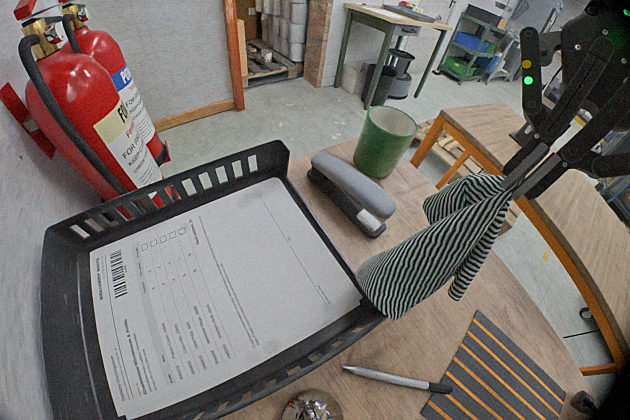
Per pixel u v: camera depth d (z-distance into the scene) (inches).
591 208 11.53
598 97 2.22
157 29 40.89
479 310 8.61
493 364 6.86
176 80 52.78
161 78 50.15
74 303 7.48
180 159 53.59
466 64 101.16
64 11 9.60
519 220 46.27
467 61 109.42
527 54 3.35
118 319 7.68
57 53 7.48
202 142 57.85
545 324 7.65
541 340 7.15
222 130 61.30
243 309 8.62
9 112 7.26
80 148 9.33
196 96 59.44
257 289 9.20
